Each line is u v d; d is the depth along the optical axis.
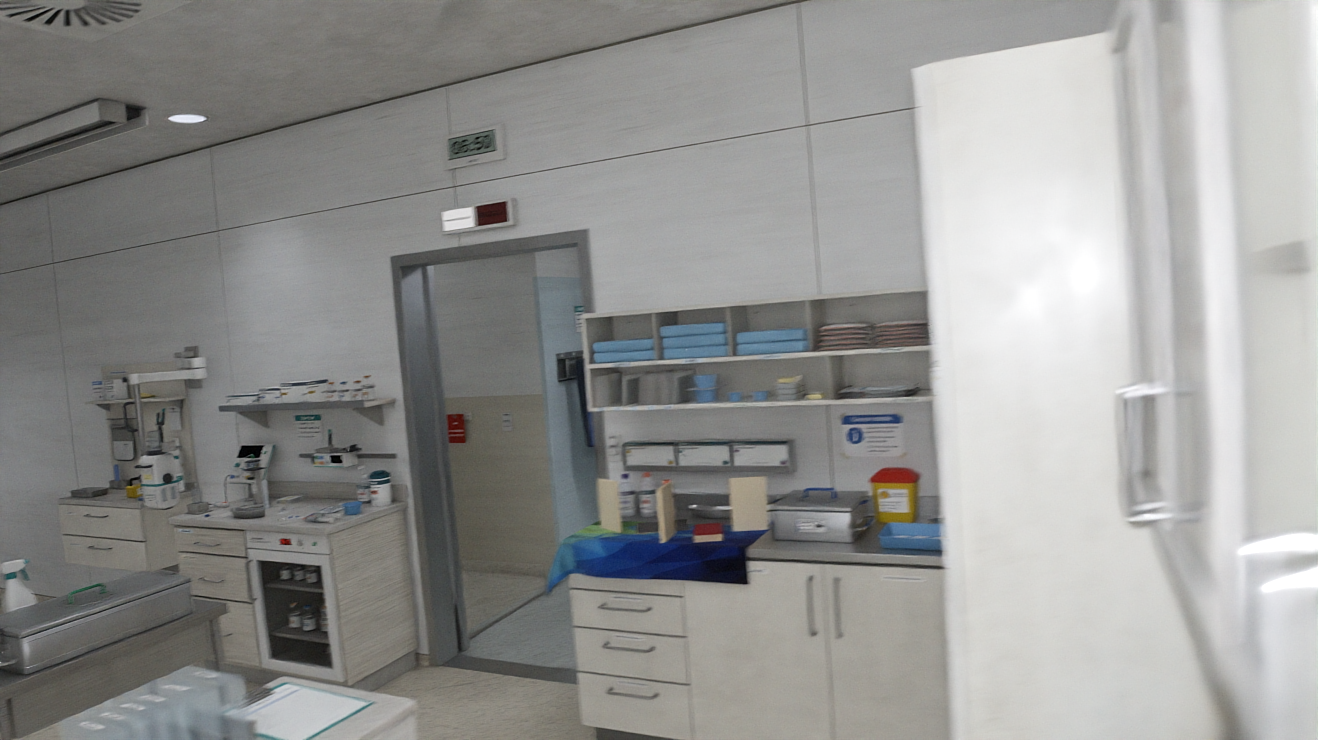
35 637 2.384
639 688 3.288
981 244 1.381
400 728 1.918
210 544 4.314
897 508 3.199
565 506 5.866
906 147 3.220
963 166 1.383
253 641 4.233
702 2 3.304
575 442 6.034
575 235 3.864
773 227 3.471
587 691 3.393
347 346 4.528
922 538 2.817
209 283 4.970
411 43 3.493
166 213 5.095
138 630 2.677
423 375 4.452
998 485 1.400
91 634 2.536
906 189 3.233
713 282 3.603
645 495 3.640
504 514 5.964
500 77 3.976
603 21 3.431
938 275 1.416
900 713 2.854
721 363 3.605
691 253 3.635
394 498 4.444
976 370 1.400
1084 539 1.348
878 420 3.351
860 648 2.897
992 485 1.404
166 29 3.067
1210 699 1.284
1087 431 1.334
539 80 3.887
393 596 4.304
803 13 3.344
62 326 5.675
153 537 4.874
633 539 3.288
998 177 1.361
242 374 4.907
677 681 3.213
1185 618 1.292
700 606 3.146
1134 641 1.327
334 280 4.531
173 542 4.990
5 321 5.995
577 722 3.682
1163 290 0.936
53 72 3.379
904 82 3.202
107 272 5.401
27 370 5.914
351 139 4.402
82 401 5.639
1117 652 1.339
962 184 1.386
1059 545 1.366
